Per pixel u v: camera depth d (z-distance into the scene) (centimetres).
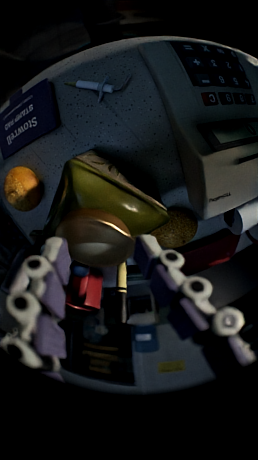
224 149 9.4
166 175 16.0
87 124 12.4
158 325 95.9
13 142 10.6
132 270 23.8
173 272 5.3
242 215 12.5
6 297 92.2
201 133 10.2
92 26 11.6
